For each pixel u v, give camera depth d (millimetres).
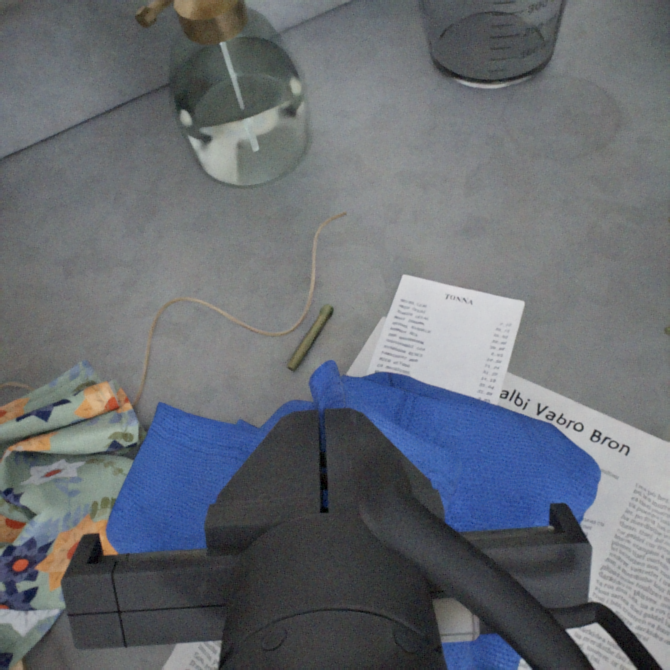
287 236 458
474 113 488
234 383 413
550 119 477
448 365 400
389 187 467
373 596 170
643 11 514
